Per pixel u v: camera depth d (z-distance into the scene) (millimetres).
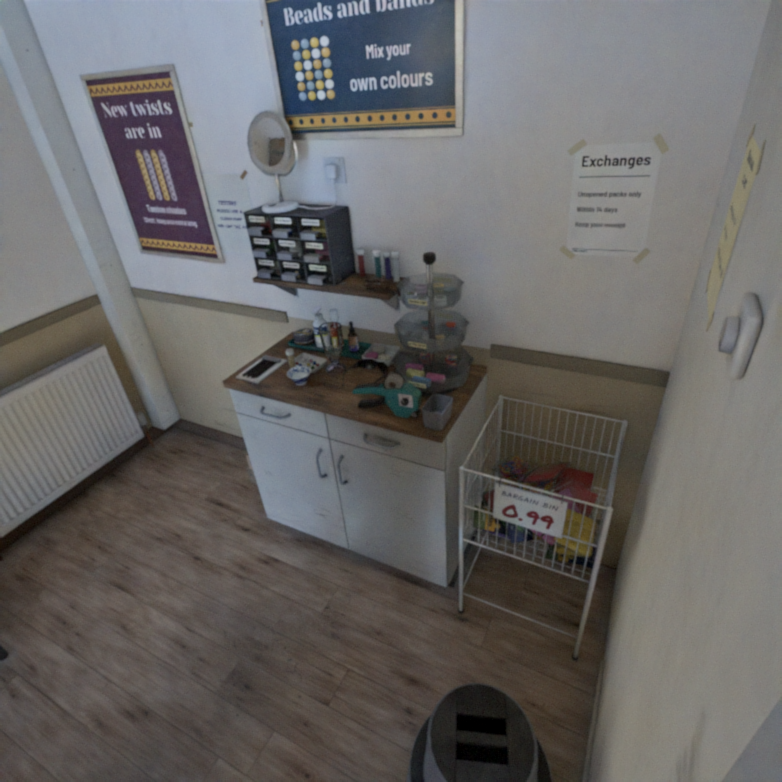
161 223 2215
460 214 1564
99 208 2350
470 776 1135
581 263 1469
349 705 1652
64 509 2556
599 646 1756
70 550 2318
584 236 1425
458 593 1975
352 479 1824
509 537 1597
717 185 1223
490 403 1887
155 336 2708
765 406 476
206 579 2123
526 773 1132
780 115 691
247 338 2356
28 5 1940
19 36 1945
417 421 1547
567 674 1684
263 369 1882
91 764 1562
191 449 2907
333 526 2051
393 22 1367
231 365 2523
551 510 1419
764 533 406
